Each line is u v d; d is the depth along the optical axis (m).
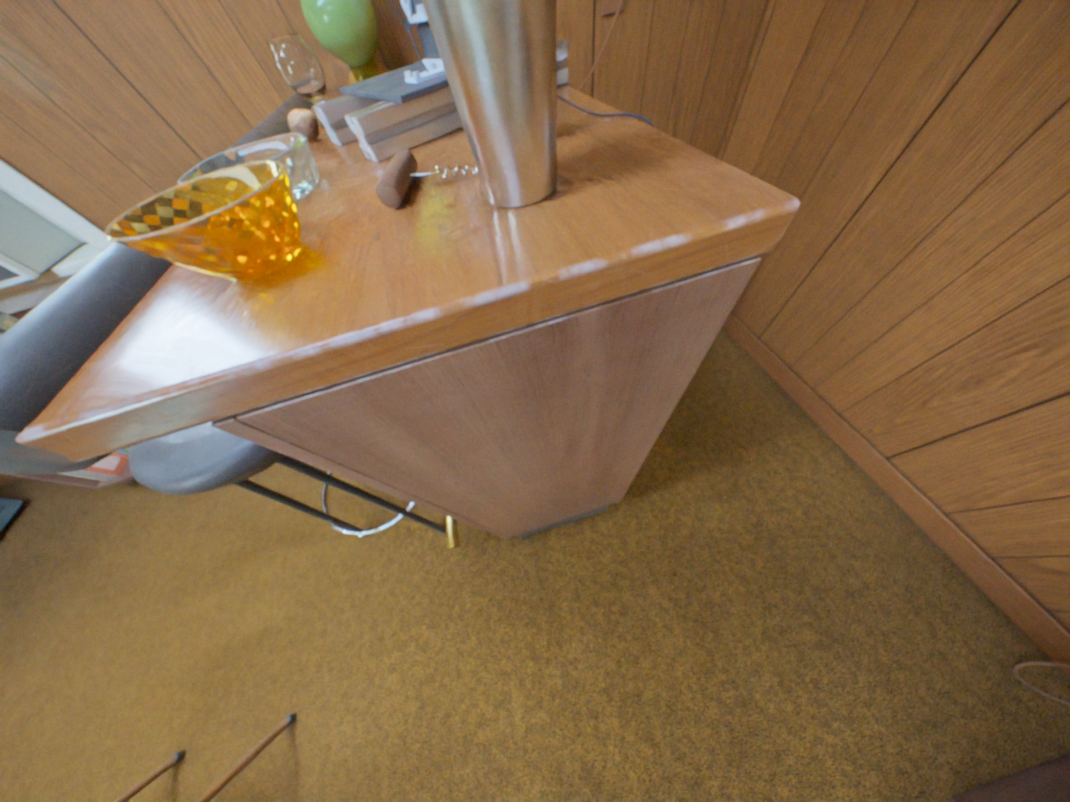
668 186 0.203
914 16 0.599
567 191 0.222
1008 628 0.725
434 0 0.139
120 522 1.287
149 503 1.321
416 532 1.072
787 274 1.018
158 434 0.181
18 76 0.618
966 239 0.622
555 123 0.192
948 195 0.627
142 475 0.468
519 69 0.155
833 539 0.876
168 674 0.938
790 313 1.051
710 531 0.935
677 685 0.755
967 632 0.731
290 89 0.729
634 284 0.187
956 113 0.586
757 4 0.831
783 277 1.036
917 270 0.707
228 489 1.299
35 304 0.933
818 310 0.956
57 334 0.186
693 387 1.237
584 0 0.741
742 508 0.958
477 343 0.194
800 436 1.059
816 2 0.735
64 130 0.688
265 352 0.165
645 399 0.338
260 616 0.992
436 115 0.349
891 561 0.829
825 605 0.798
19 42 0.589
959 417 0.715
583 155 0.258
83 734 0.883
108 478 1.230
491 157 0.191
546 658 0.823
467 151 0.313
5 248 0.788
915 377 0.772
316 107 0.386
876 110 0.692
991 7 0.518
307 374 0.175
